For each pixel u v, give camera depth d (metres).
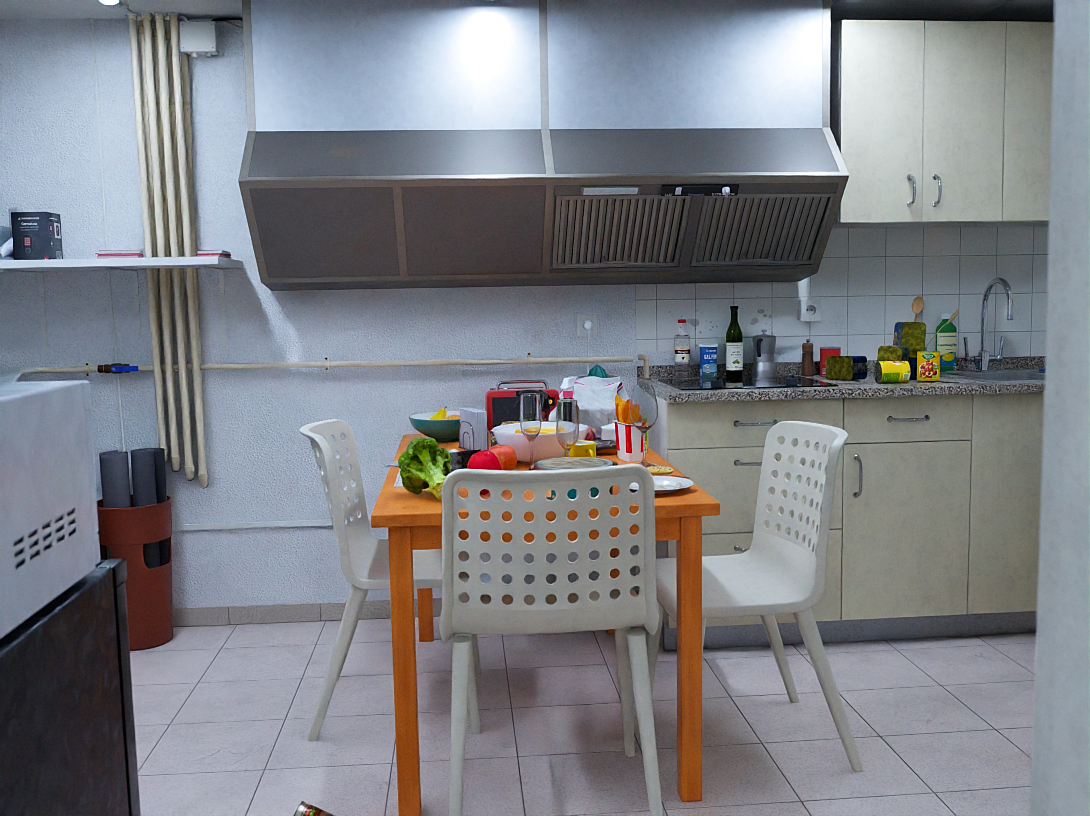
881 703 3.088
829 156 3.534
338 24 3.471
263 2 3.444
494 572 2.301
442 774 2.683
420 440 2.533
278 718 3.063
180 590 3.939
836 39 3.660
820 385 3.510
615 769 2.694
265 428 3.904
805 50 3.607
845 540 3.528
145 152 3.700
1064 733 0.787
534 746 2.841
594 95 3.564
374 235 3.526
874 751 2.766
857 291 4.030
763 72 3.603
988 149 3.695
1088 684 0.753
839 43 3.633
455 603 2.347
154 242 3.774
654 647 3.019
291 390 3.897
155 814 2.494
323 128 3.501
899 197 3.686
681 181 3.440
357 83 3.495
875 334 4.054
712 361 3.915
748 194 3.508
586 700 3.159
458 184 3.384
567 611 2.326
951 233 4.038
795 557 2.838
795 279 3.958
